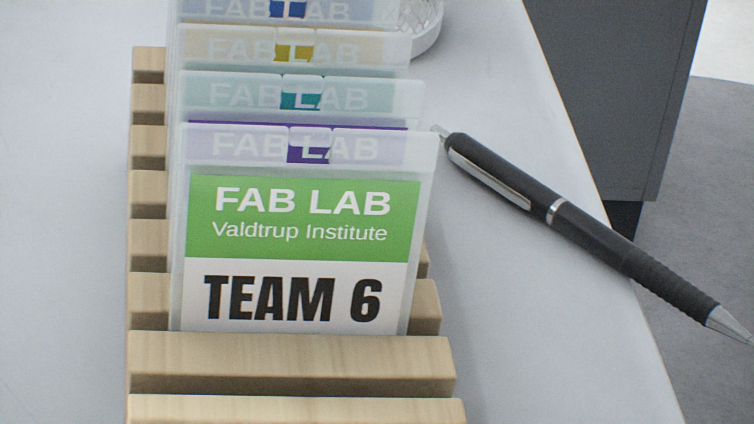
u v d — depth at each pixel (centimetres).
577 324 48.3
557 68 161.9
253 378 38.1
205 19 42.5
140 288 40.2
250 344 38.9
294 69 41.0
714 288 175.6
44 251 48.1
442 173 54.1
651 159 170.1
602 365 46.9
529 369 46.4
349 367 38.7
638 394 46.0
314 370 38.4
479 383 45.6
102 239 48.9
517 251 51.0
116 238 49.1
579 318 48.6
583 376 46.4
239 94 40.8
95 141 53.2
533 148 56.1
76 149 52.7
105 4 60.9
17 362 43.9
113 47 58.3
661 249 180.4
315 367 38.5
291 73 41.1
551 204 51.7
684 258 179.5
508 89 59.2
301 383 38.4
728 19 229.7
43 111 54.3
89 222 49.6
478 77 59.7
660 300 172.6
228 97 40.9
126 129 54.0
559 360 46.8
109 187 51.2
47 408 42.6
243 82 40.6
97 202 50.5
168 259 41.5
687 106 207.5
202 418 36.6
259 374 38.1
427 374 38.8
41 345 44.6
